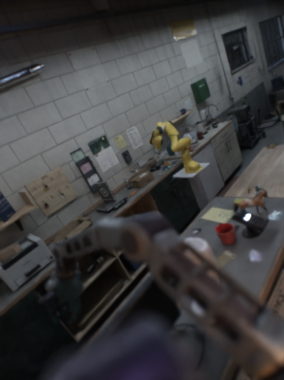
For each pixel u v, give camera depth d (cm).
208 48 459.2
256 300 44.2
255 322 40.2
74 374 16.1
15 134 234.2
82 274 248.8
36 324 195.7
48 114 255.7
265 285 103.8
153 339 17.4
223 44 496.4
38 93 248.6
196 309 105.6
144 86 348.4
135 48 336.6
